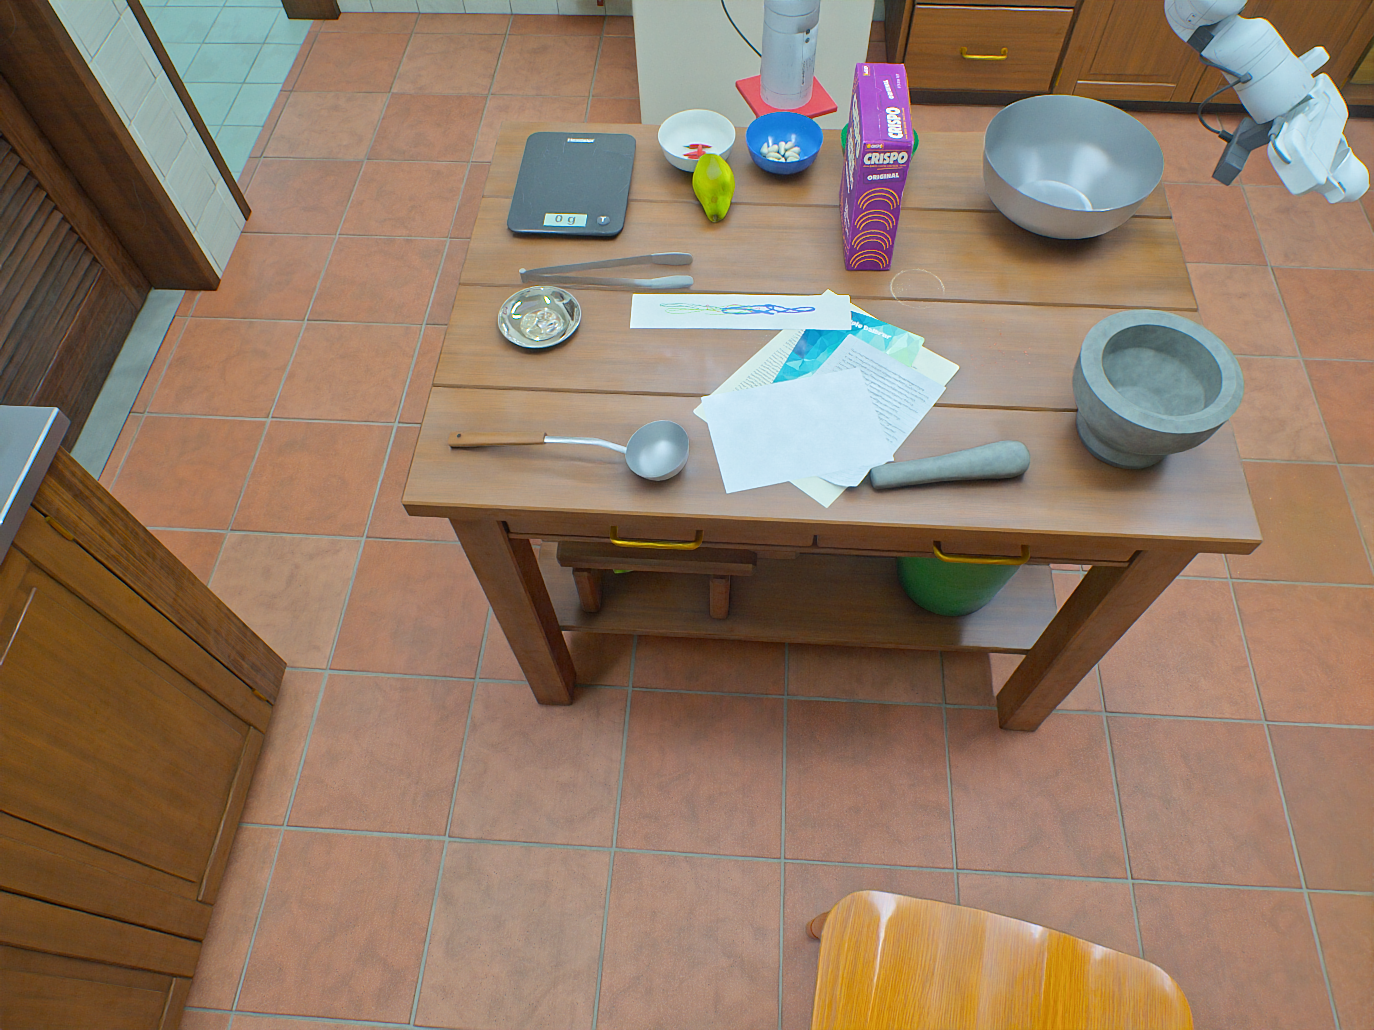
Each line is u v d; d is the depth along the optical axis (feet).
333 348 7.586
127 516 4.312
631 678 6.107
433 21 9.892
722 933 5.302
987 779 5.714
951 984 3.846
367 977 5.220
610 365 4.051
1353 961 5.150
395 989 5.187
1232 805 5.602
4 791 3.639
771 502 3.681
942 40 8.243
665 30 7.817
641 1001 5.131
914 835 5.554
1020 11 7.969
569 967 5.226
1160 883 5.398
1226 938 5.230
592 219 4.432
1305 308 7.602
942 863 5.470
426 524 6.717
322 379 7.421
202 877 5.088
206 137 7.666
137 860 4.495
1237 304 7.639
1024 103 4.369
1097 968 3.877
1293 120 3.802
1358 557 6.434
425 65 9.500
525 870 5.498
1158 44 8.138
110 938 4.302
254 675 5.529
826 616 5.501
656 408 3.927
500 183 4.663
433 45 9.674
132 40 6.710
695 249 4.399
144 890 4.546
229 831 5.313
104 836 4.245
